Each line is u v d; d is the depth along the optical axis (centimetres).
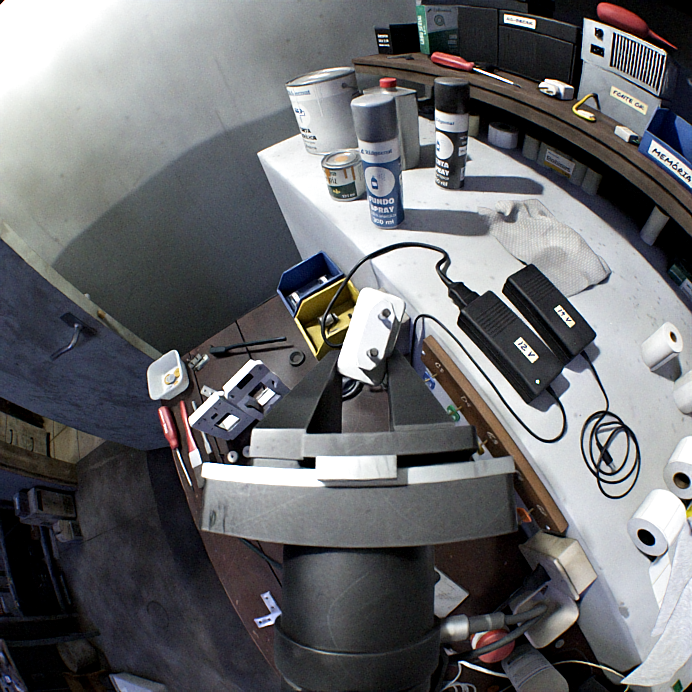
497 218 39.5
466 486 7.2
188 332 106.8
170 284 86.7
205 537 44.2
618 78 16.1
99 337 55.7
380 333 14.1
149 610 98.0
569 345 26.4
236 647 87.0
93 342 56.4
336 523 7.3
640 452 21.2
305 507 7.6
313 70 54.6
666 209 17.9
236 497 8.0
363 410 50.4
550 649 22.3
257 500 7.9
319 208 49.4
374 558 7.0
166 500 129.0
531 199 41.7
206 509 7.9
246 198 78.7
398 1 40.6
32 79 17.1
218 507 7.9
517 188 43.7
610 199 39.2
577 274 33.0
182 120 50.7
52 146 33.9
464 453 7.9
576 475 23.0
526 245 37.2
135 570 110.6
